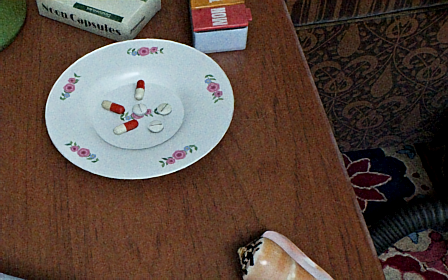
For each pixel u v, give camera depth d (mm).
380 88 931
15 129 498
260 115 460
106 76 492
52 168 468
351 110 969
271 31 507
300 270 362
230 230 409
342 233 393
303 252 391
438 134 1017
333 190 412
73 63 530
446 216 871
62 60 534
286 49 492
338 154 428
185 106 466
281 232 402
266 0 529
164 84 484
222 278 391
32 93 518
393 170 1068
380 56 879
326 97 946
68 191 453
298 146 437
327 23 844
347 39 854
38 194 456
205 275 394
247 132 453
